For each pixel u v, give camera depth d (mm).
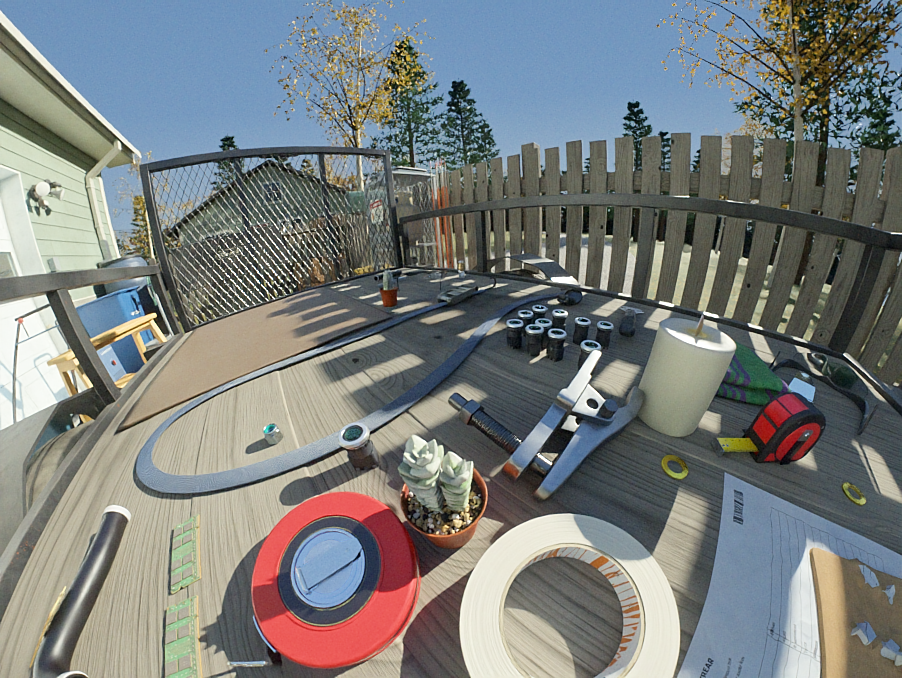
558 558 115
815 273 365
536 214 1232
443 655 69
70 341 148
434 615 90
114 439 163
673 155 636
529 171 1149
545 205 677
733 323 391
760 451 119
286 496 157
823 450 90
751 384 186
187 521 109
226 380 325
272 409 265
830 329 349
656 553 98
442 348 407
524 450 167
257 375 337
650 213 470
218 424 229
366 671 57
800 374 172
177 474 150
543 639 72
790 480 91
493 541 133
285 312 709
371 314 589
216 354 430
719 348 140
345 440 178
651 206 459
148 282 1263
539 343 351
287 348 438
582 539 108
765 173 403
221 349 457
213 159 566
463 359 358
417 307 625
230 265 1941
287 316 660
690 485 133
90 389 182
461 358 360
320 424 249
